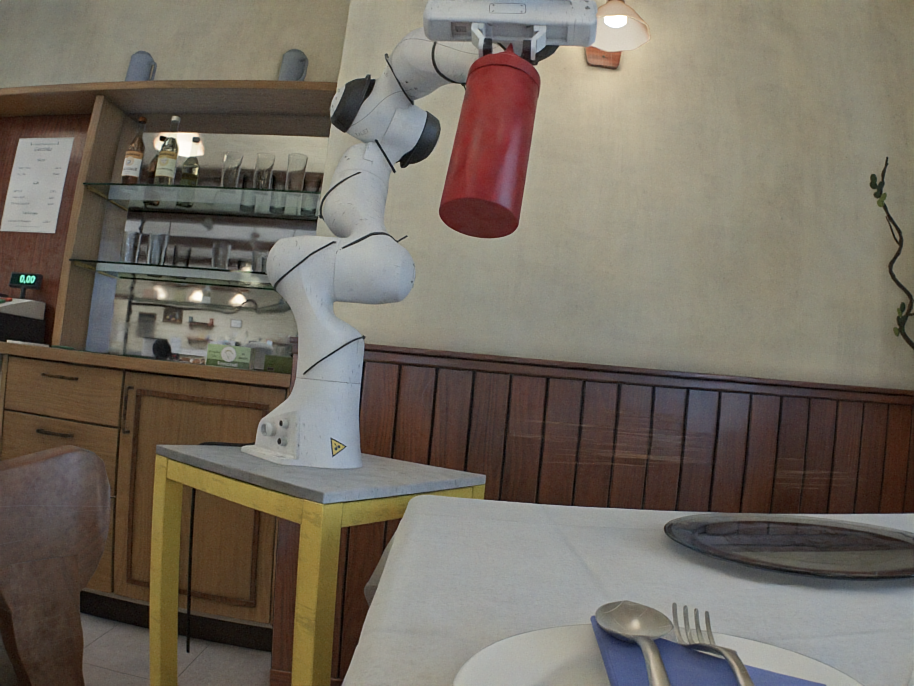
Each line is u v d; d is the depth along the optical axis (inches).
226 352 77.15
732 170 68.16
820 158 68.28
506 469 64.96
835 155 68.32
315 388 40.85
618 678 10.38
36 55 97.17
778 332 66.60
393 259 41.83
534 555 23.35
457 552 22.98
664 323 66.77
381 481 37.06
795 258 67.28
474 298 67.11
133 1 97.73
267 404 73.96
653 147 68.40
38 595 16.12
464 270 67.36
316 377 40.91
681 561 23.27
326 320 41.36
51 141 94.72
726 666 10.90
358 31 69.79
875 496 64.27
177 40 96.88
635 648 11.87
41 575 16.36
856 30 69.82
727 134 68.53
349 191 44.68
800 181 68.04
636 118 68.70
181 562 72.60
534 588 19.11
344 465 40.57
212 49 96.63
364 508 34.13
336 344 41.15
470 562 21.73
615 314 66.88
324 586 31.55
